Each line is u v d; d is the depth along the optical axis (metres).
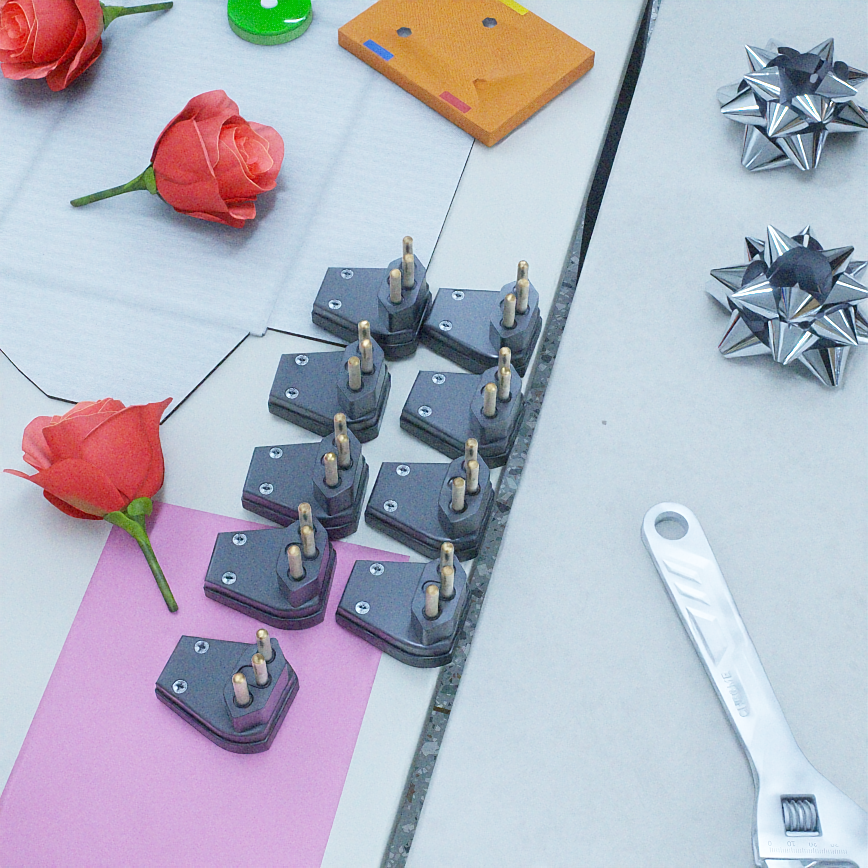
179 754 0.685
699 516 0.755
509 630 0.721
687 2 0.956
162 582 0.723
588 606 0.728
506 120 0.879
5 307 0.817
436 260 0.842
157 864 0.658
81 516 0.738
